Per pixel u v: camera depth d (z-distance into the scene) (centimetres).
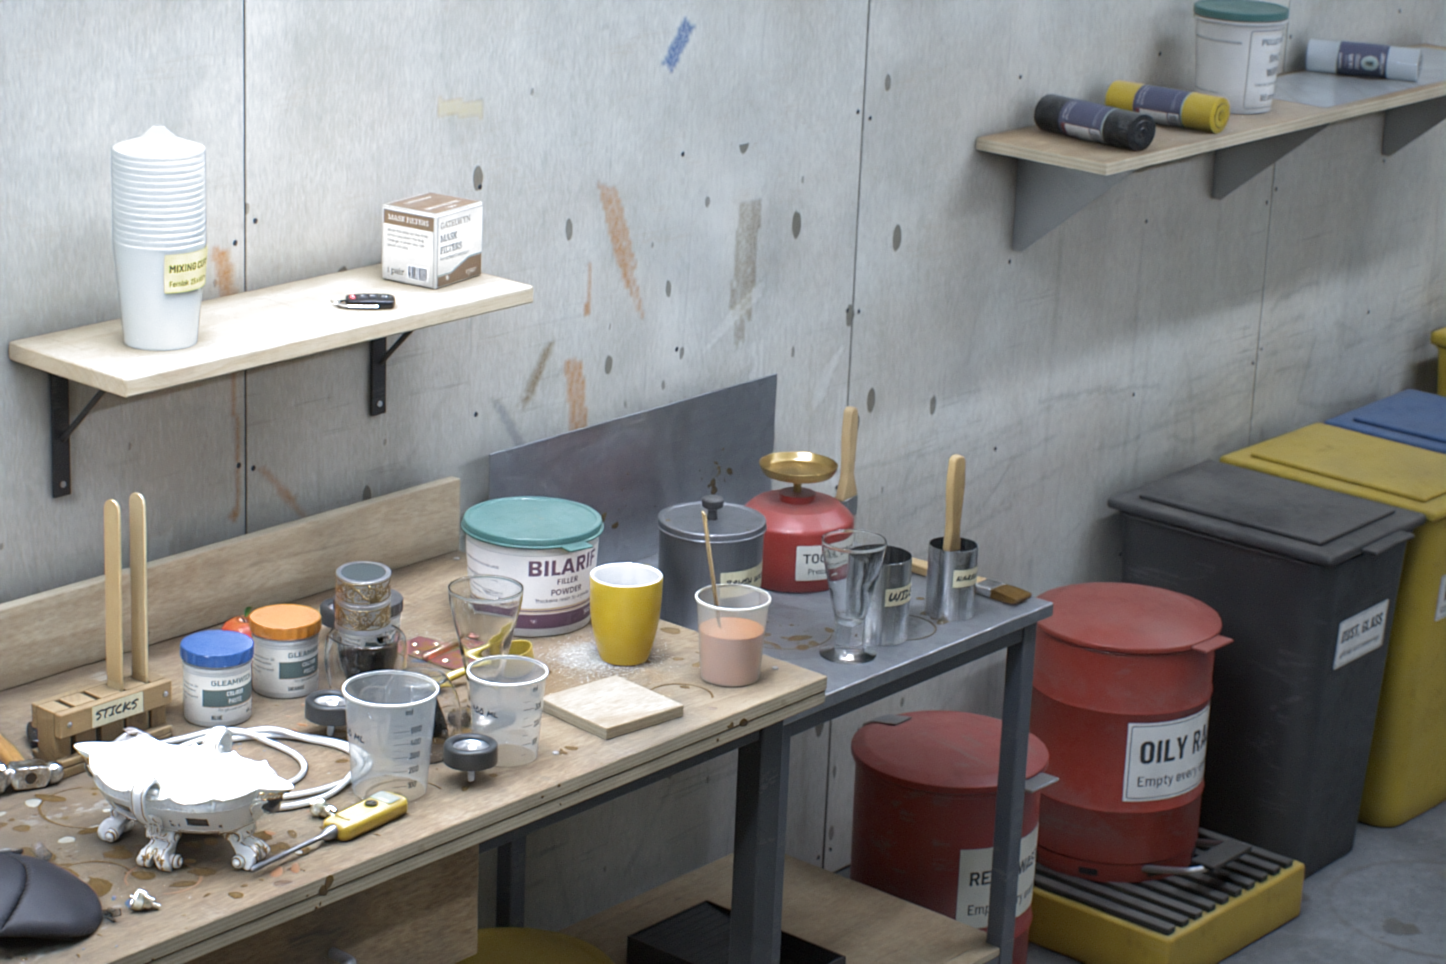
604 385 448.5
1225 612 543.6
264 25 385.5
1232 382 582.9
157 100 375.3
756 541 422.0
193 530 394.7
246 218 390.2
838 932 461.2
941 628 434.0
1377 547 535.0
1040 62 513.1
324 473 410.0
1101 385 548.7
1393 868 560.6
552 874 463.6
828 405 489.9
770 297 473.0
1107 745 516.6
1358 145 599.6
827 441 491.8
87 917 311.3
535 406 438.3
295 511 407.5
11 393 368.3
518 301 399.4
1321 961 523.8
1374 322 620.0
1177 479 561.9
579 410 445.6
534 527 395.3
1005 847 454.6
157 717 357.3
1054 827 524.8
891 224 491.9
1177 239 557.3
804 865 482.9
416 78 407.1
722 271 463.0
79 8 363.6
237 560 394.8
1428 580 560.4
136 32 370.7
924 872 478.5
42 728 347.5
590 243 439.6
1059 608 523.3
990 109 505.4
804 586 444.5
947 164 499.7
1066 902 518.8
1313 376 606.0
